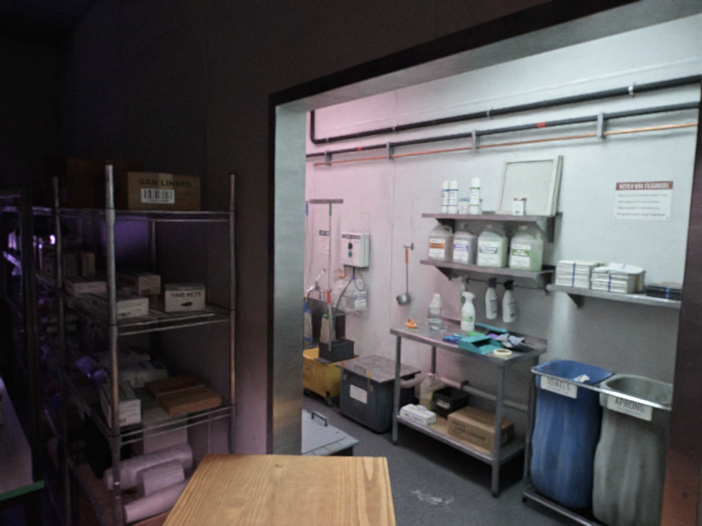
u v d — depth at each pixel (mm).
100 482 2200
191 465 2095
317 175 5163
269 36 1625
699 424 740
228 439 2011
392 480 3159
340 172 4868
